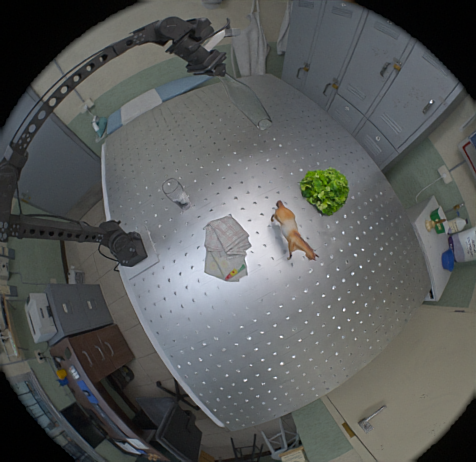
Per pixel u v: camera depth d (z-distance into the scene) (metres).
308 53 0.528
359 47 0.231
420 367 0.365
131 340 1.318
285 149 0.639
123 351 1.165
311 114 0.690
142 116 0.704
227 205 0.595
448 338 0.320
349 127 0.819
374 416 0.322
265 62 0.959
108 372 0.822
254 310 0.538
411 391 0.288
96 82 0.403
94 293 1.263
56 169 0.741
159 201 0.600
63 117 0.426
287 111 0.689
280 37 0.588
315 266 0.561
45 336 0.502
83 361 0.655
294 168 0.623
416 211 0.751
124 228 0.583
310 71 0.674
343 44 0.283
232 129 0.659
